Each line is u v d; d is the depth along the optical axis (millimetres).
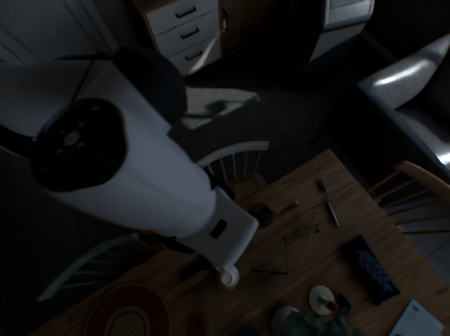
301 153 1800
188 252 259
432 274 822
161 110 231
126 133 137
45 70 306
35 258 1585
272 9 1814
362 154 1320
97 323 791
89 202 135
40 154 137
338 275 826
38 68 309
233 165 1104
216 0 1457
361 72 2056
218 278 791
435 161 993
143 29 1540
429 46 1210
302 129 1873
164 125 246
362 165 1368
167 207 173
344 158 1776
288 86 2025
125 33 1747
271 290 815
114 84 212
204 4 1436
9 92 303
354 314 785
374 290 789
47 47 1559
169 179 164
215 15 1544
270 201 925
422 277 819
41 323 1452
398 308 789
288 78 2055
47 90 314
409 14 1793
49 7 1393
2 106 308
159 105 227
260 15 1798
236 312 795
